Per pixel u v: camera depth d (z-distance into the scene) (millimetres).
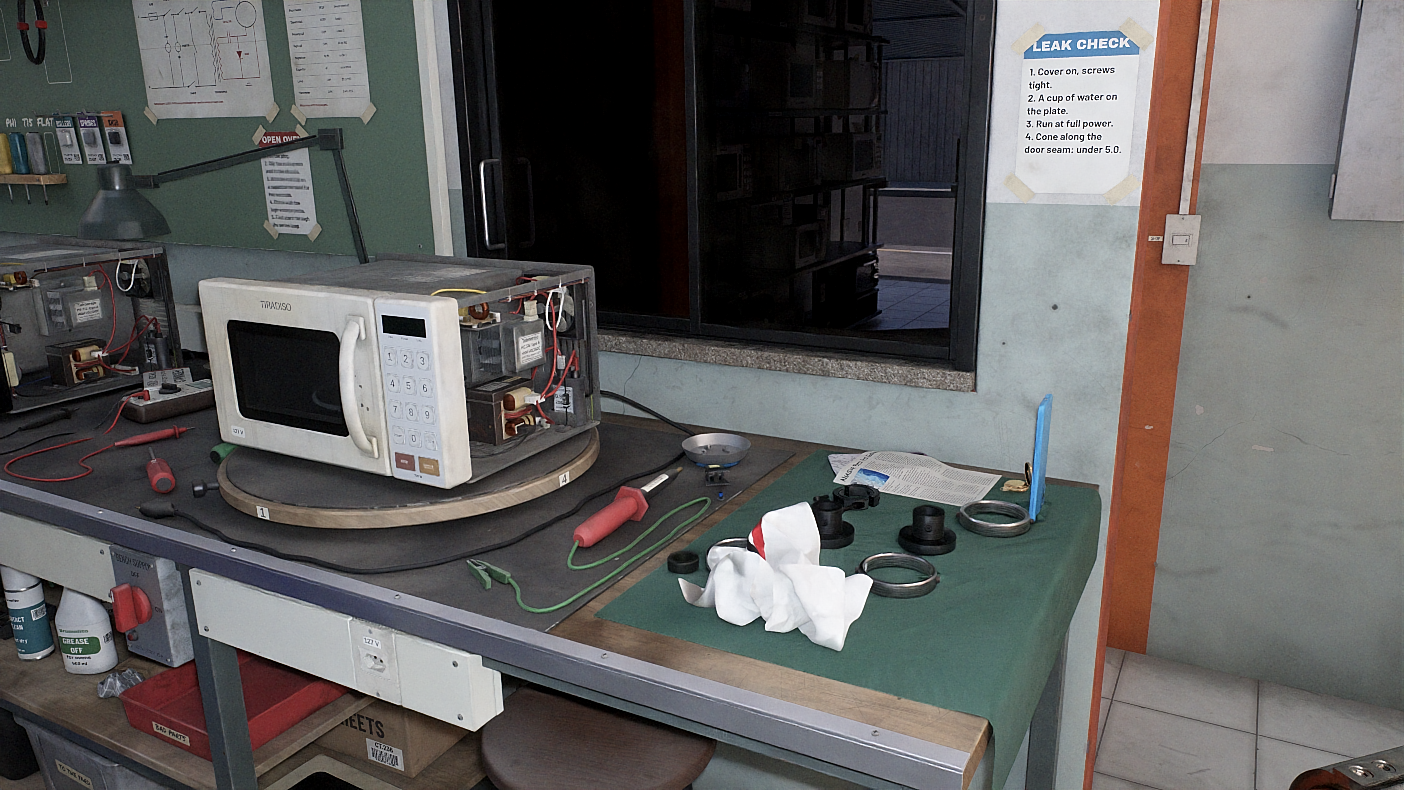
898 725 891
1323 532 2434
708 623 1075
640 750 1301
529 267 1573
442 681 1138
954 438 1549
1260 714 2441
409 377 1272
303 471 1420
